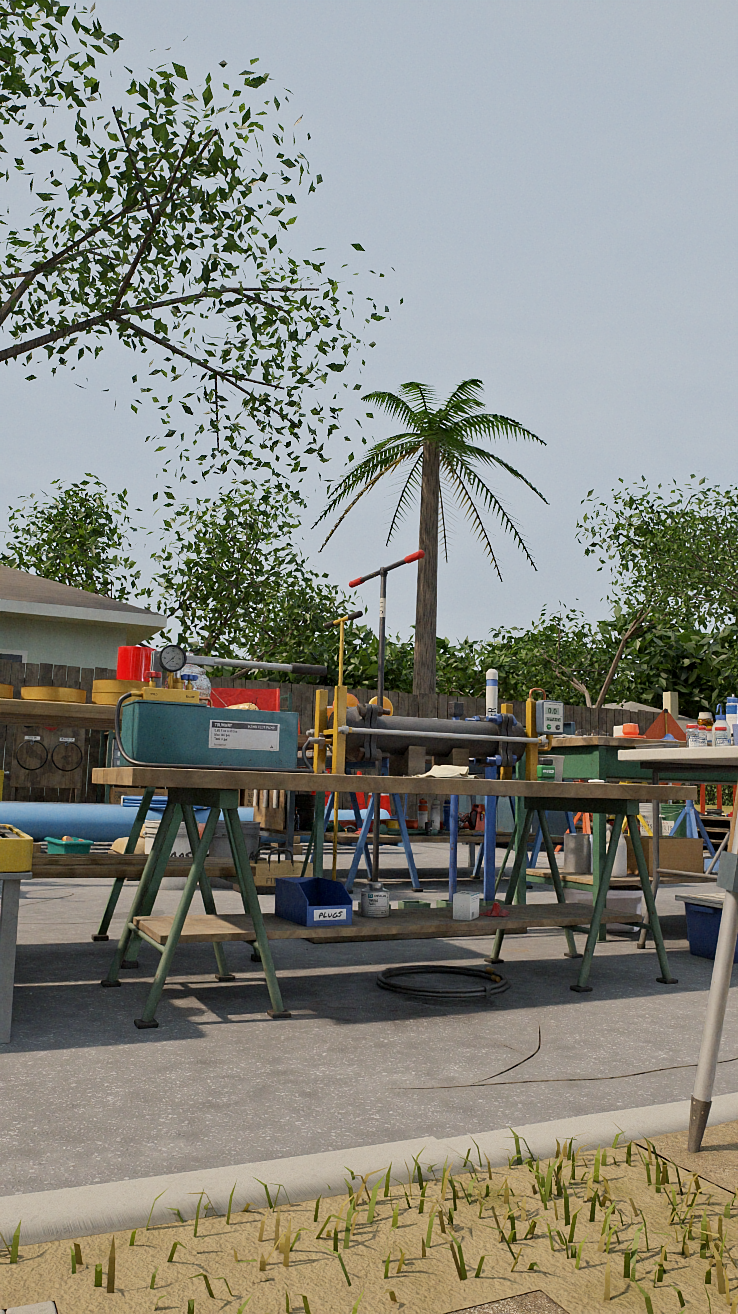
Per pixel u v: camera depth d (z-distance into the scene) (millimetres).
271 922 2629
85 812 7311
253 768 2459
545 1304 797
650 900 2930
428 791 2579
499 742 3070
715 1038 1155
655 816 3618
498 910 2902
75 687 10209
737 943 3288
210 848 5318
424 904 3776
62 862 3043
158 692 2494
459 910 2793
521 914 2951
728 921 1174
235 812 2384
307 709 11359
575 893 4007
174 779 2281
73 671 10218
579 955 3349
